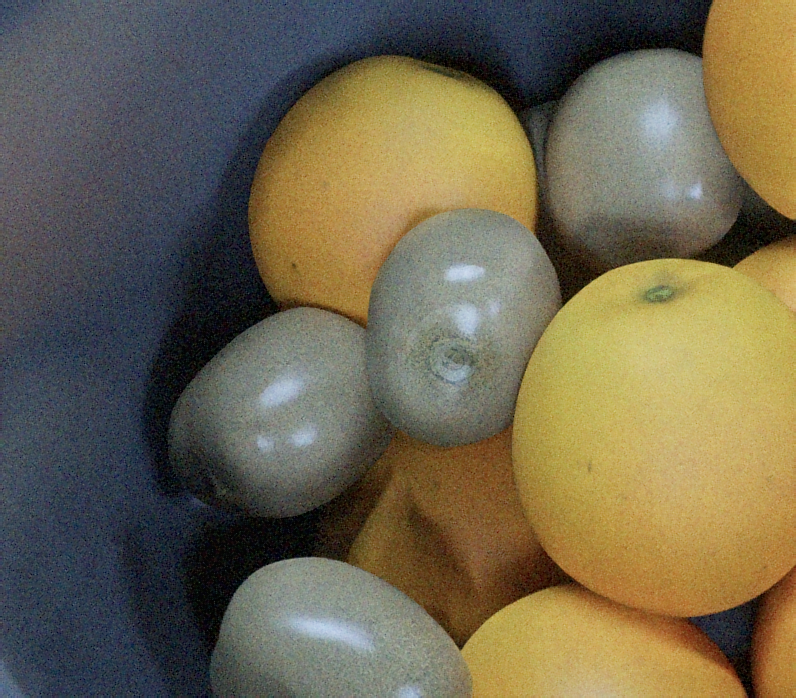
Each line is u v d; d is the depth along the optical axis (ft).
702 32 1.780
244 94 1.563
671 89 1.507
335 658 1.243
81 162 1.359
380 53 1.674
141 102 1.428
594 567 1.316
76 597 1.192
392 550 1.511
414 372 1.380
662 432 1.262
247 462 1.448
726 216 1.509
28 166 1.273
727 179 1.502
